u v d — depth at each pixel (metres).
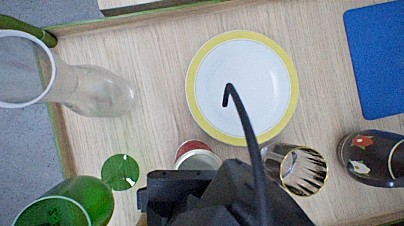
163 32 0.359
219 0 0.344
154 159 0.355
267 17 0.378
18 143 1.144
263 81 0.347
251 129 0.074
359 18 0.393
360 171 0.331
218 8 0.364
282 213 0.096
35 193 1.151
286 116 0.340
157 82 0.357
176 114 0.360
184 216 0.121
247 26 0.374
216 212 0.076
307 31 0.386
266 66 0.346
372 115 0.394
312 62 0.387
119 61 0.351
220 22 0.369
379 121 0.399
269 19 0.379
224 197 0.093
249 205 0.084
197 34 0.365
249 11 0.375
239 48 0.337
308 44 0.386
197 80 0.327
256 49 0.339
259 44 0.338
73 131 0.342
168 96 0.359
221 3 0.350
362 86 0.393
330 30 0.391
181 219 0.121
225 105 0.133
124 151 0.350
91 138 0.345
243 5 0.372
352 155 0.338
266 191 0.058
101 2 0.368
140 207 0.228
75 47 0.344
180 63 0.361
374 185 0.280
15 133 1.143
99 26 0.339
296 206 0.118
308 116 0.385
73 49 0.344
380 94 0.396
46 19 1.165
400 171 0.278
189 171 0.209
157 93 0.357
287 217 0.095
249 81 0.345
